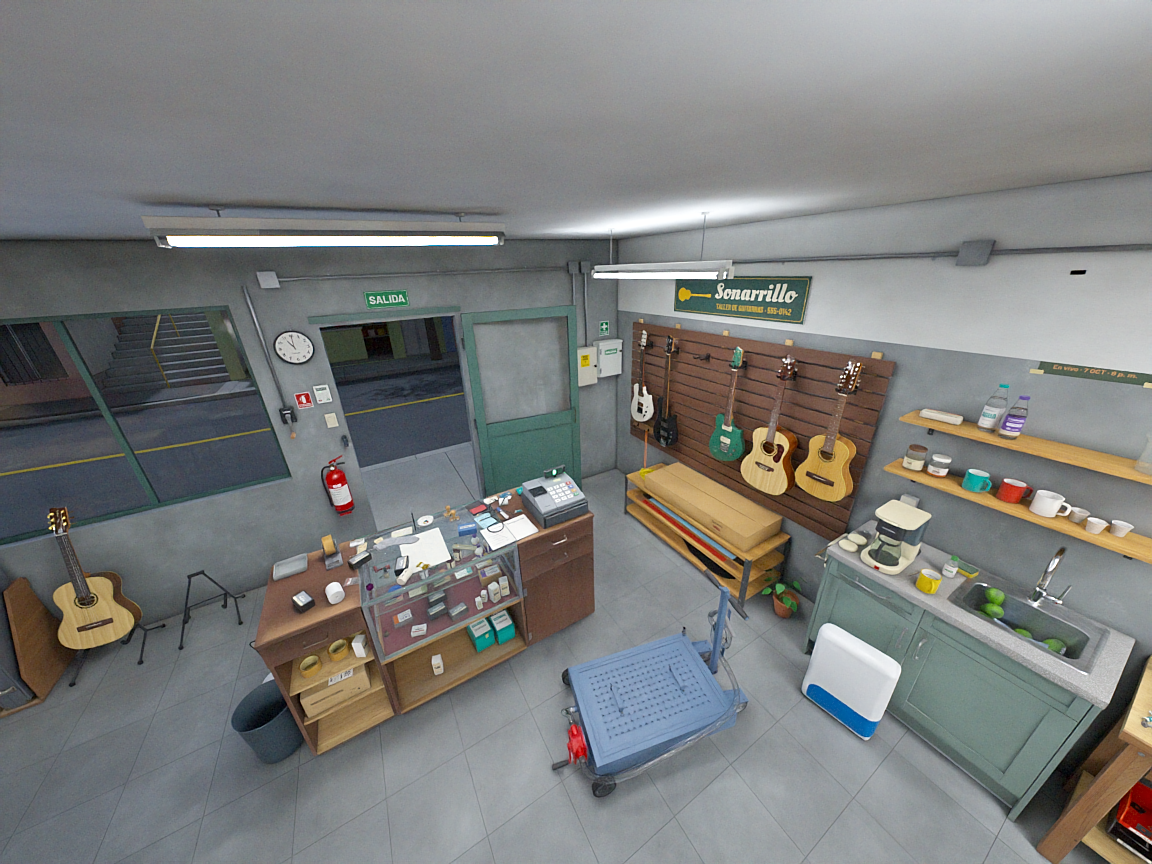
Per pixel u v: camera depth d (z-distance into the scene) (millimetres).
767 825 1797
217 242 1343
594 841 1768
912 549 2022
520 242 3467
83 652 2605
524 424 3878
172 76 485
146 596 2911
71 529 2616
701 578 3210
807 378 2593
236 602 3039
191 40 414
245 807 1927
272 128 666
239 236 1454
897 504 2064
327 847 1782
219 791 1992
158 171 898
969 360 1889
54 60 442
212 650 2751
